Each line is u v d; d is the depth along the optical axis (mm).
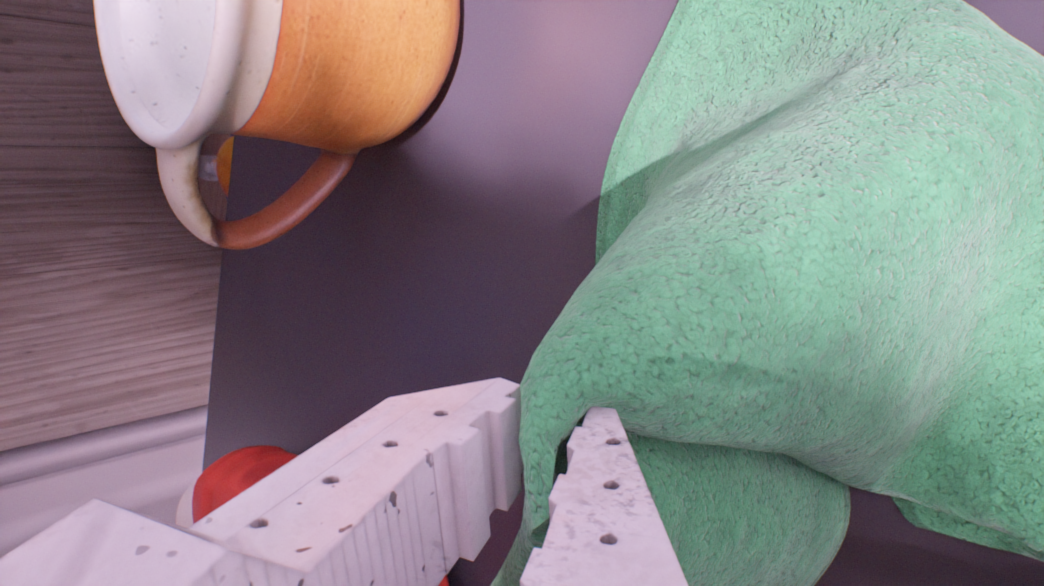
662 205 132
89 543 62
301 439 378
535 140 247
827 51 166
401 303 308
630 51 218
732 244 113
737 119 180
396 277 308
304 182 273
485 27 257
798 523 154
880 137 125
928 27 145
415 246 297
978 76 133
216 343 433
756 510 141
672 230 120
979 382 152
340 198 329
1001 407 151
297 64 212
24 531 479
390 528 85
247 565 63
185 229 874
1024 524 143
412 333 305
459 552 102
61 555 61
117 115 926
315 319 355
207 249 841
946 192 122
